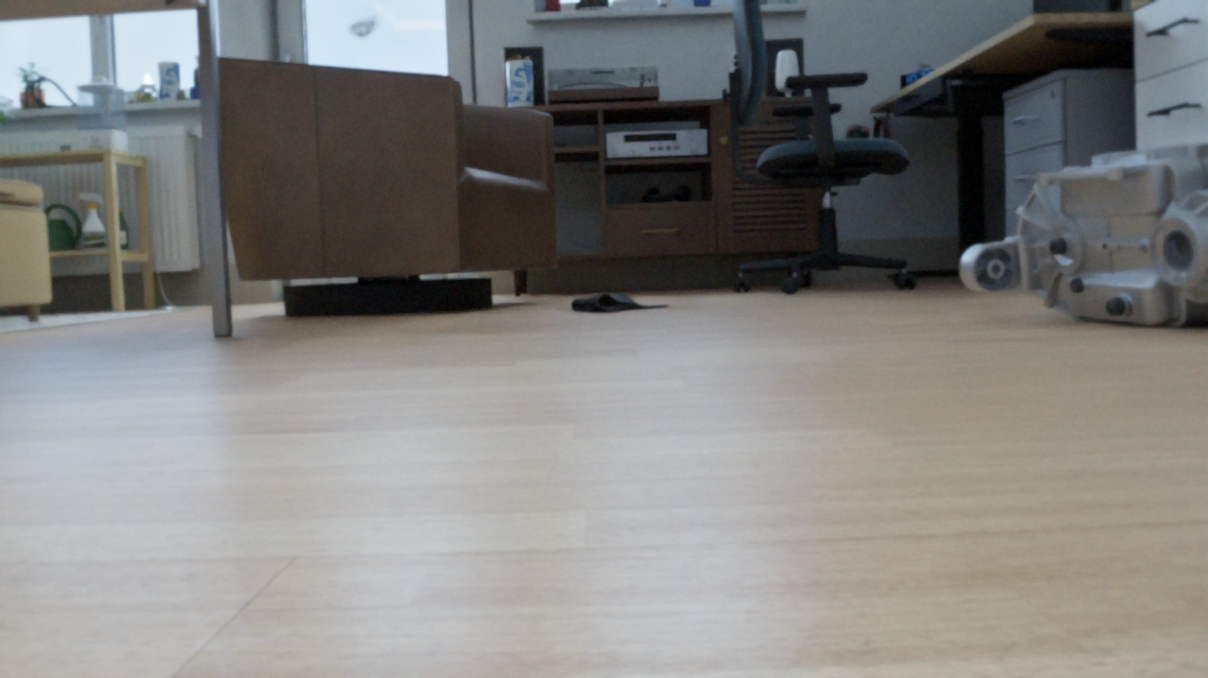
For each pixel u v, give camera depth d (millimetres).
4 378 1248
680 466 570
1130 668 270
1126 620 306
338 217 2595
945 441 612
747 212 3752
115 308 3761
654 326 1795
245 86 2645
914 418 702
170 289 4224
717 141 3727
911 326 1571
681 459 590
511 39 4154
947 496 475
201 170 4199
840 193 4195
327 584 375
